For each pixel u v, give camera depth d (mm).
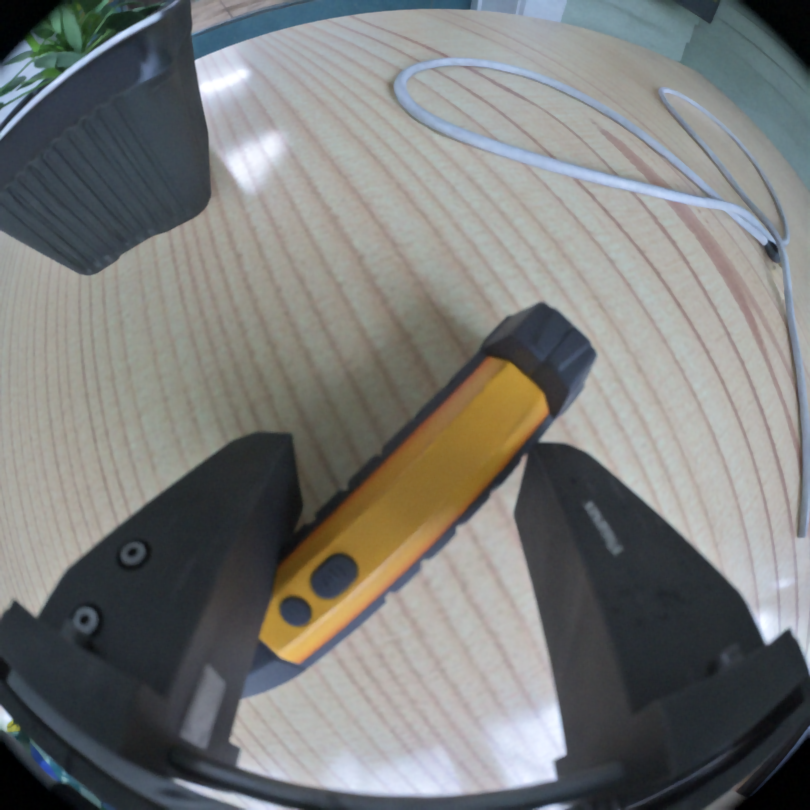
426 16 219
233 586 55
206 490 70
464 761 83
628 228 141
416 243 131
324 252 129
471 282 128
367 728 88
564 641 55
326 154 145
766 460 114
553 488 74
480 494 85
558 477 77
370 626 98
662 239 141
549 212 139
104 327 120
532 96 170
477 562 104
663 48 510
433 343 121
